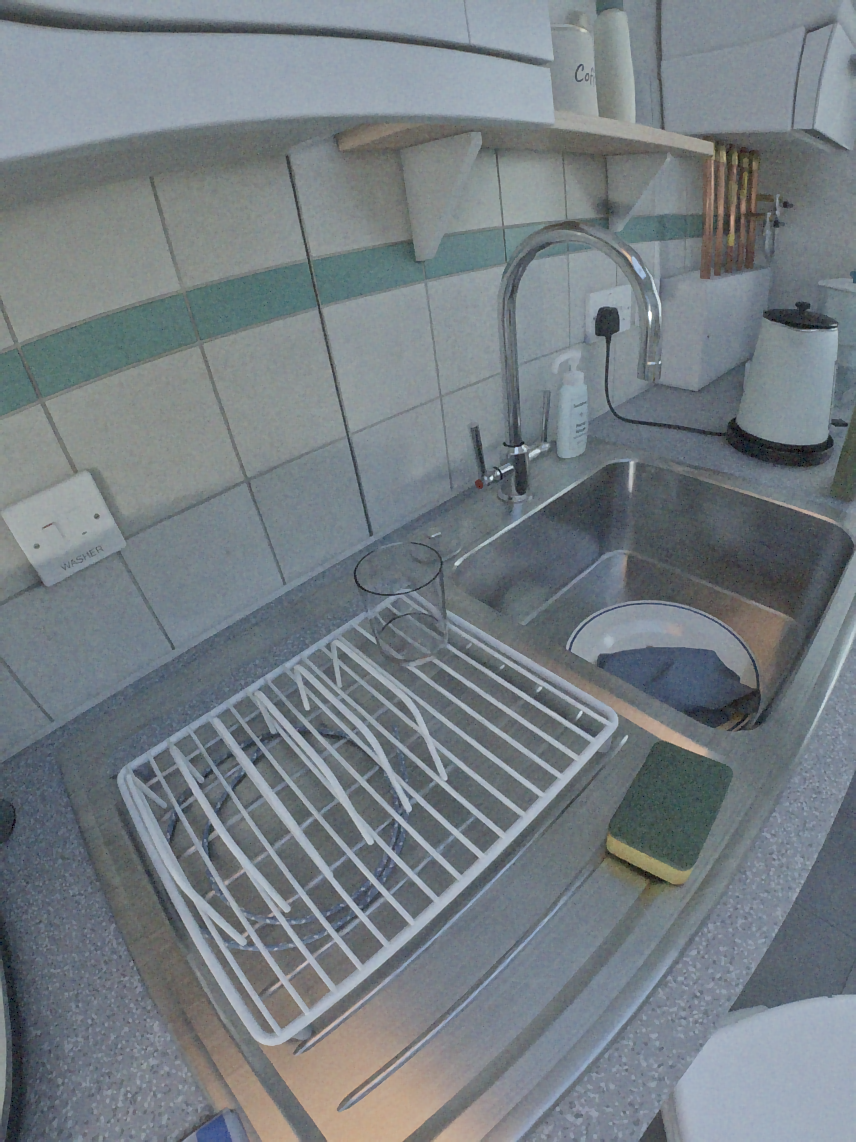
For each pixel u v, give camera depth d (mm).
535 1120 206
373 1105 227
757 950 259
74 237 349
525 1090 221
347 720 469
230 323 469
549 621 774
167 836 384
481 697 470
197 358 462
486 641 496
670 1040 230
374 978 291
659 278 929
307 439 579
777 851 308
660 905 297
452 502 759
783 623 696
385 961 300
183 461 493
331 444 604
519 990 275
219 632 588
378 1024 267
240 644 563
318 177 460
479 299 664
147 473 473
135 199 367
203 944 294
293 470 583
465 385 710
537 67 225
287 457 571
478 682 482
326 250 501
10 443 381
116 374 420
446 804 389
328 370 562
